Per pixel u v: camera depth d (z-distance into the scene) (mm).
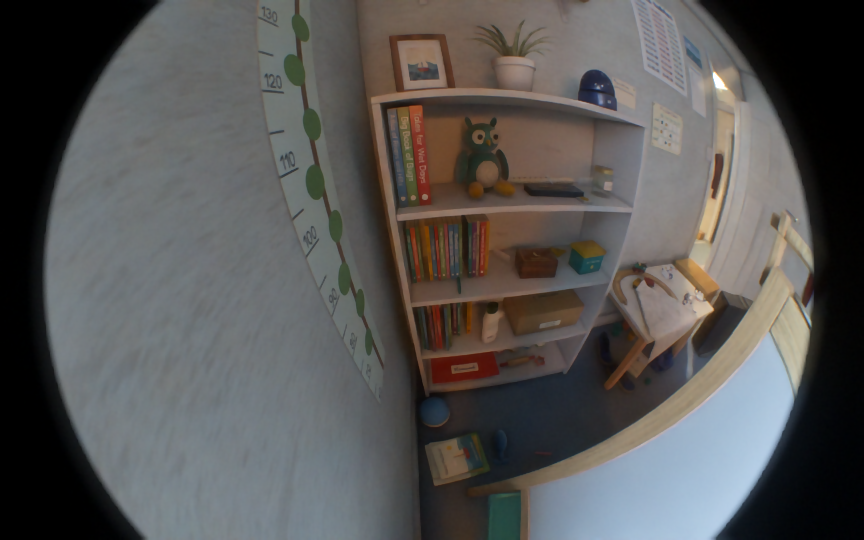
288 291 223
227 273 136
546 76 544
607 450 232
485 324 846
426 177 550
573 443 780
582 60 479
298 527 115
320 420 237
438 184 752
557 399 984
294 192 238
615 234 656
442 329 993
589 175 736
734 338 88
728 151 1014
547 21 402
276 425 157
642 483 137
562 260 831
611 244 687
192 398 81
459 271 788
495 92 391
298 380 214
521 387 1079
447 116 632
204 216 110
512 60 389
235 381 126
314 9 182
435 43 422
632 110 560
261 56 124
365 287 522
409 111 452
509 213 836
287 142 212
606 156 609
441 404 942
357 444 325
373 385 476
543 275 753
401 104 488
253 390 143
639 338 735
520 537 294
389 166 502
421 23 445
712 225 1830
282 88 179
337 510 193
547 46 470
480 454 827
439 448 851
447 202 597
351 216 458
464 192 659
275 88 166
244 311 152
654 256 1001
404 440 706
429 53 434
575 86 551
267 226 190
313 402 232
